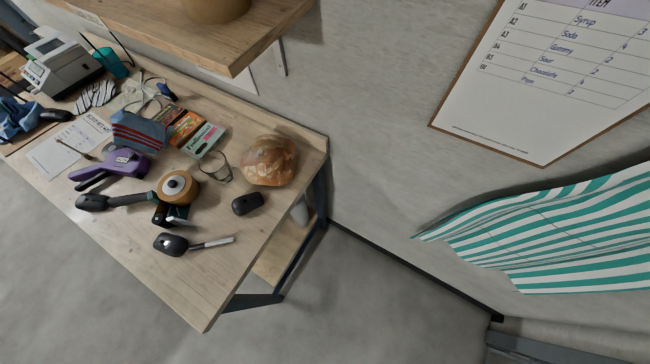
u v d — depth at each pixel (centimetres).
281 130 80.0
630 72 25.5
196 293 58.1
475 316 128.3
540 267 66.1
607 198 37.9
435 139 49.7
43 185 76.1
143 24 34.6
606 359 70.3
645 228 36.8
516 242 57.9
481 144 43.2
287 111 72.3
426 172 60.2
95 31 104.0
